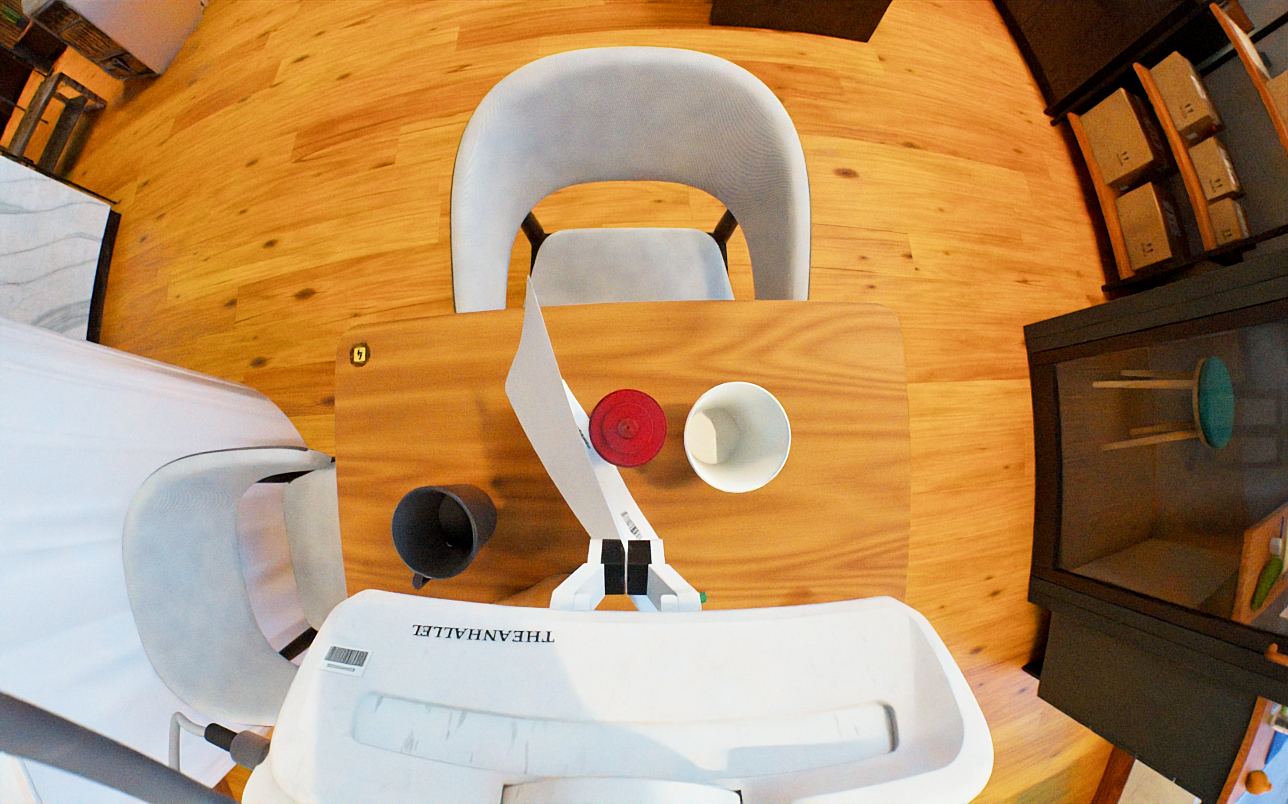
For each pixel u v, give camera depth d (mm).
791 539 430
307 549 741
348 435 455
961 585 1118
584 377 446
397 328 458
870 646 102
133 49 1118
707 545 434
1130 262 997
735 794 69
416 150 1256
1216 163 520
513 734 87
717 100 453
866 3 1023
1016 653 1089
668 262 737
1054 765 1035
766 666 101
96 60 1129
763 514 433
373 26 1306
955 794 53
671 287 735
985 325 1153
